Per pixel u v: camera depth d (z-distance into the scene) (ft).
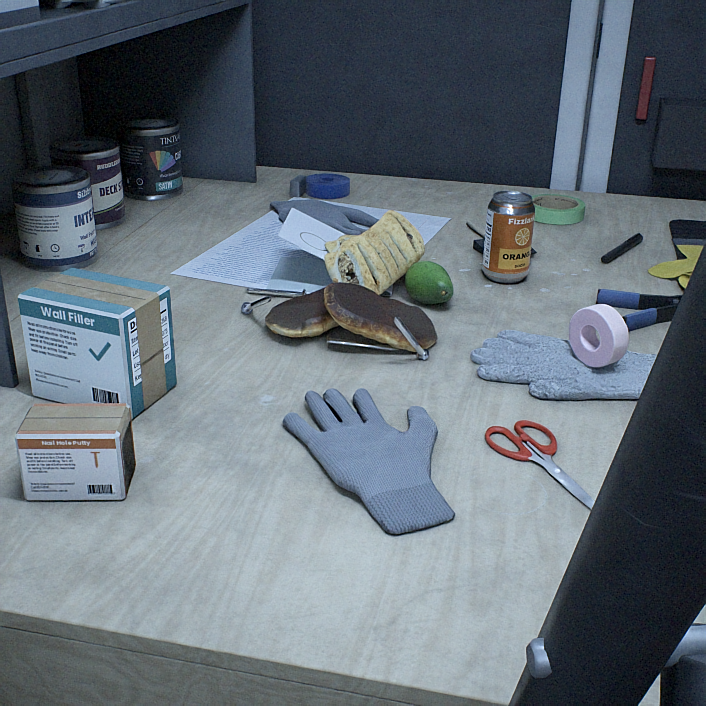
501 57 5.617
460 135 5.876
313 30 5.800
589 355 3.461
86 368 3.137
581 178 5.867
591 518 0.532
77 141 4.970
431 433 3.022
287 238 4.131
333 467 2.838
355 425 3.088
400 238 4.107
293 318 3.710
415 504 2.712
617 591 0.510
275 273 4.394
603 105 5.623
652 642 0.533
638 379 3.403
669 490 0.442
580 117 5.686
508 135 5.809
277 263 4.529
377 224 4.137
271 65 5.955
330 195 5.493
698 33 5.319
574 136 5.740
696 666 0.609
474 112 5.795
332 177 5.626
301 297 3.891
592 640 0.551
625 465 0.468
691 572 0.478
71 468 2.686
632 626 0.523
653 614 0.508
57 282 3.226
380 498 2.706
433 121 5.876
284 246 4.749
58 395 3.245
